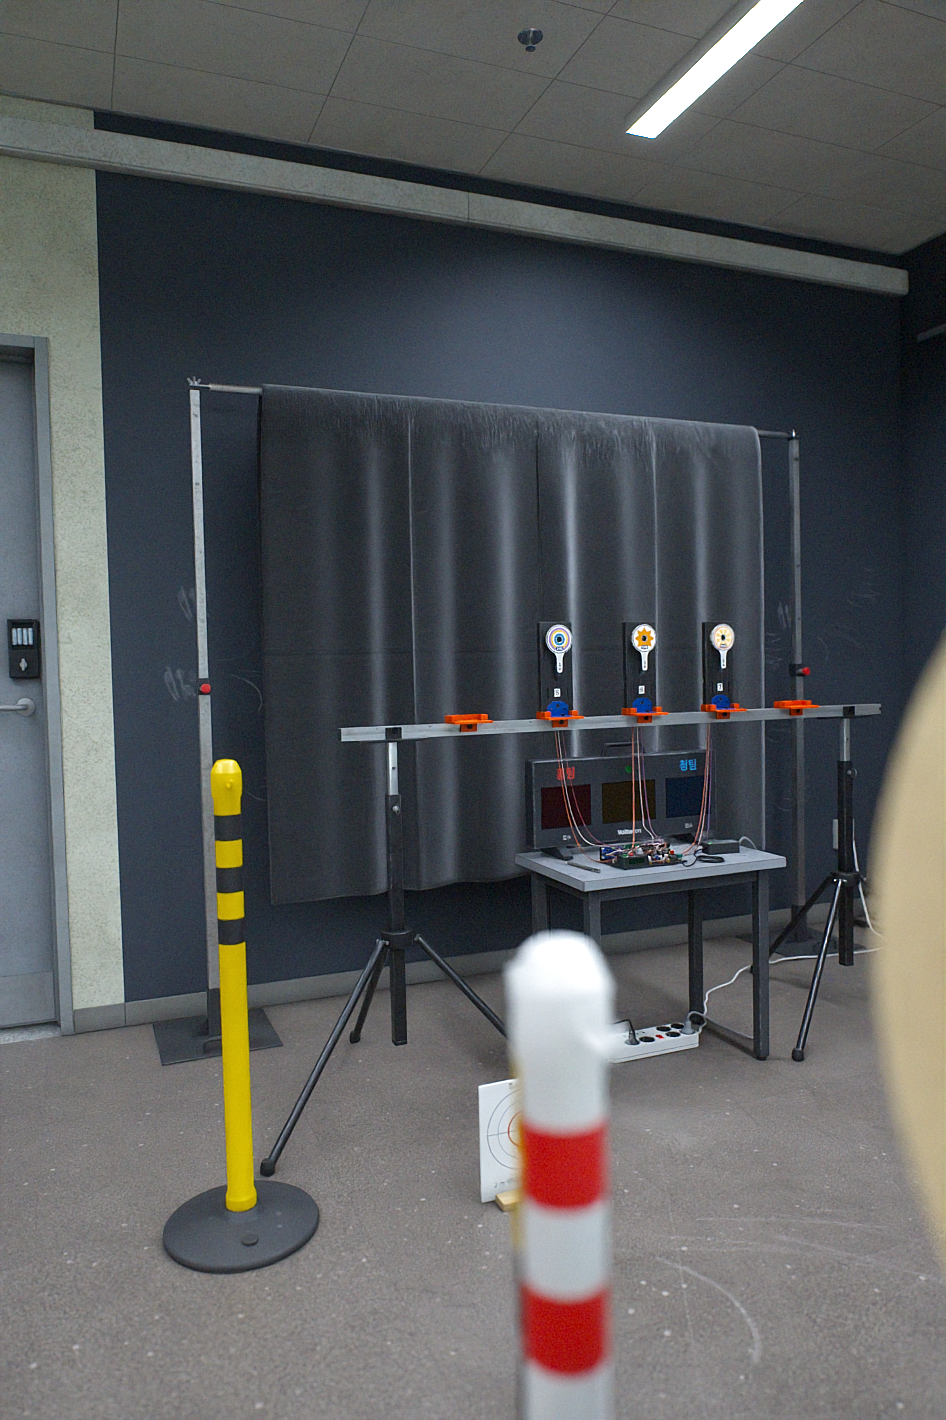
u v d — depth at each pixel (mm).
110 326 2933
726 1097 2411
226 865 1840
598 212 3545
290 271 3131
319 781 2961
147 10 2465
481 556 3126
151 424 2985
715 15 2537
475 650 3141
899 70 2789
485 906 3448
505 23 2554
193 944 3073
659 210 3635
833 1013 2967
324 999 3210
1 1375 1493
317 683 2951
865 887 4105
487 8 2493
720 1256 1760
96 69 2702
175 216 2994
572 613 3268
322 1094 2485
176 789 3041
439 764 3104
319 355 3174
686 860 2551
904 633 4140
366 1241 1835
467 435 3116
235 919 1848
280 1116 2366
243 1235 1815
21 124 2781
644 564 3373
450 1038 2845
